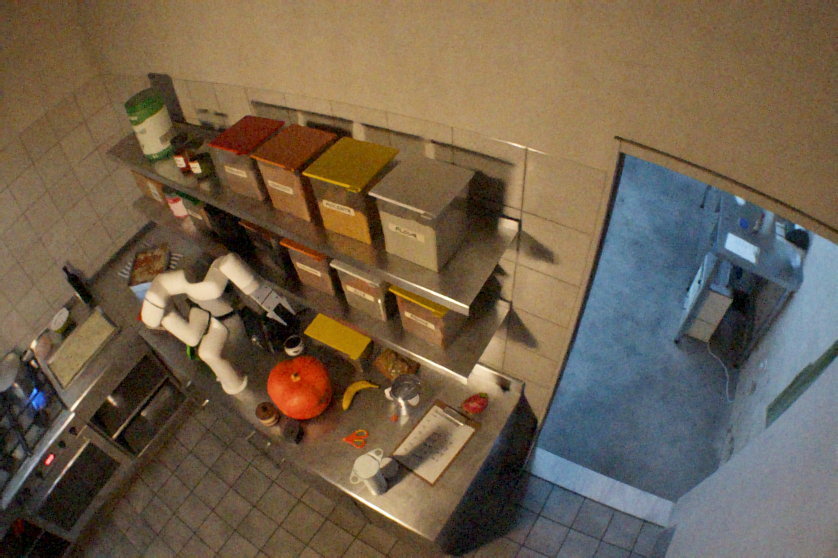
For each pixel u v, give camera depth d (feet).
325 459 5.629
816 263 5.964
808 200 2.309
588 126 3.086
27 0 4.588
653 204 12.659
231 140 4.366
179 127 6.188
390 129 4.175
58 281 7.400
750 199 2.600
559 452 8.266
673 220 12.159
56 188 6.773
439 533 4.966
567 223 3.808
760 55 1.963
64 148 6.640
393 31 3.388
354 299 4.988
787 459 3.547
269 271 5.604
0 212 5.772
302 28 3.817
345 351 6.118
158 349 6.943
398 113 3.988
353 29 3.561
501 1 2.756
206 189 4.998
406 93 3.782
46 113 6.005
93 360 6.840
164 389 9.033
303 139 4.199
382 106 4.026
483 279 3.788
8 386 5.809
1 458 5.562
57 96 6.074
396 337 4.834
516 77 3.135
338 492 5.955
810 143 2.069
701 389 8.666
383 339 4.834
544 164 3.538
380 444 5.732
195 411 9.386
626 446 8.133
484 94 3.390
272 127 4.433
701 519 5.226
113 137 7.555
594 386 9.115
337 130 4.558
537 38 2.823
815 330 5.312
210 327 5.881
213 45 4.598
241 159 4.581
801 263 6.674
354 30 3.564
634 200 12.820
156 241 8.771
